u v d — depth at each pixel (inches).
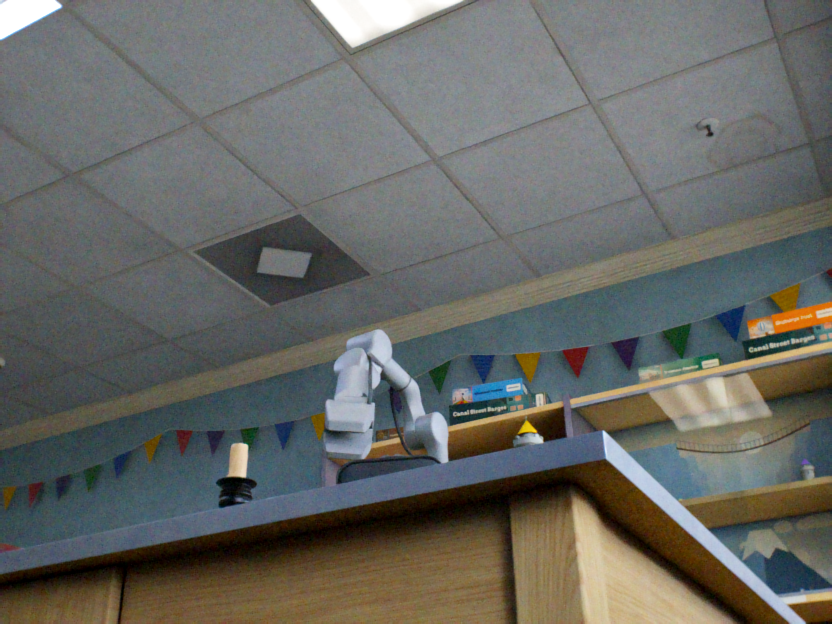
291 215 151.55
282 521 41.08
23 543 211.83
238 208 149.74
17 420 222.87
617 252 162.33
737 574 50.07
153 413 208.37
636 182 145.19
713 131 134.94
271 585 42.28
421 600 38.37
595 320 163.56
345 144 136.33
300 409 188.07
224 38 118.07
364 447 63.27
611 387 156.91
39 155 137.46
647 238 158.72
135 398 210.38
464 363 173.29
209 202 148.22
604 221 154.16
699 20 116.55
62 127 132.22
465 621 37.07
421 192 146.65
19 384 205.62
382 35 118.09
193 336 187.26
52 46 118.89
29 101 127.52
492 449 159.31
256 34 117.57
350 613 39.73
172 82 124.81
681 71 124.15
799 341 131.58
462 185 145.11
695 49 120.85
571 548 35.75
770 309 148.99
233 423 195.40
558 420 148.66
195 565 44.90
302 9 114.09
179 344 190.17
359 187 145.21
